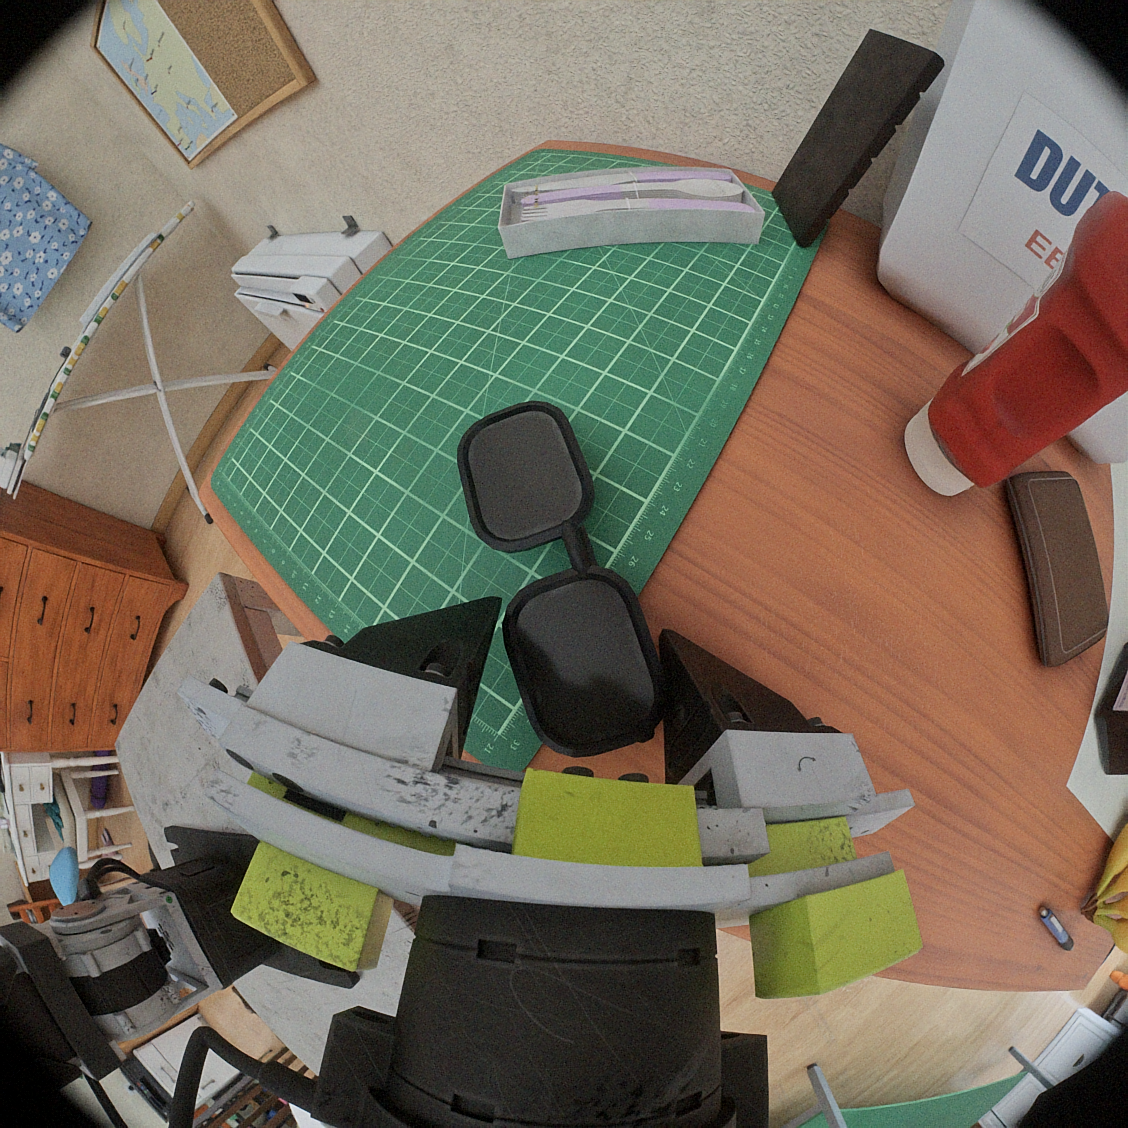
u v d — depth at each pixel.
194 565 1.212
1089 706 0.091
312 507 0.193
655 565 0.158
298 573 0.185
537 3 0.120
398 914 0.167
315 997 0.149
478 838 0.054
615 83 0.198
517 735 0.151
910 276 0.146
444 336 0.207
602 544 0.164
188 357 1.059
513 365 0.193
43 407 0.432
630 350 0.185
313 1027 0.138
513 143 0.316
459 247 0.232
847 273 0.184
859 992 0.505
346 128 0.330
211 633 0.232
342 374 0.215
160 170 0.445
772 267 0.189
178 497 1.316
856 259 0.187
